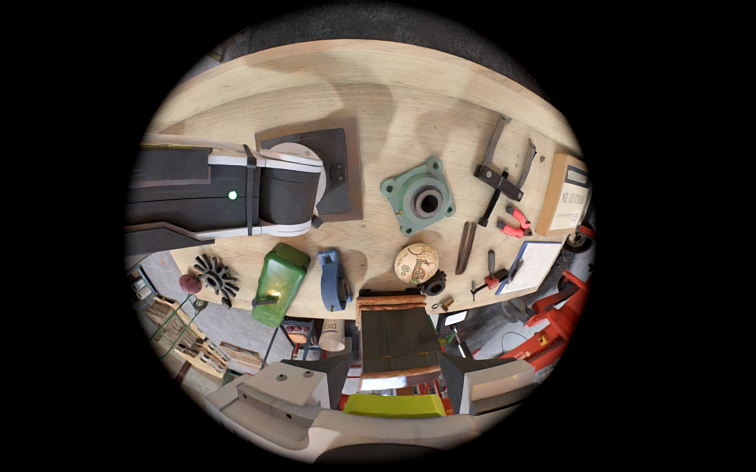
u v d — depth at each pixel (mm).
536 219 310
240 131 219
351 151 239
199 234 78
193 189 67
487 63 663
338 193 255
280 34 588
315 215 173
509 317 1220
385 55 122
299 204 122
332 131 212
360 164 259
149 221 52
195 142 83
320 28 597
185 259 345
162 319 1508
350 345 1956
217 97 161
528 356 1109
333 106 214
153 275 1614
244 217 100
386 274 367
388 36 640
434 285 383
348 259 345
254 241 321
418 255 288
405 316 306
